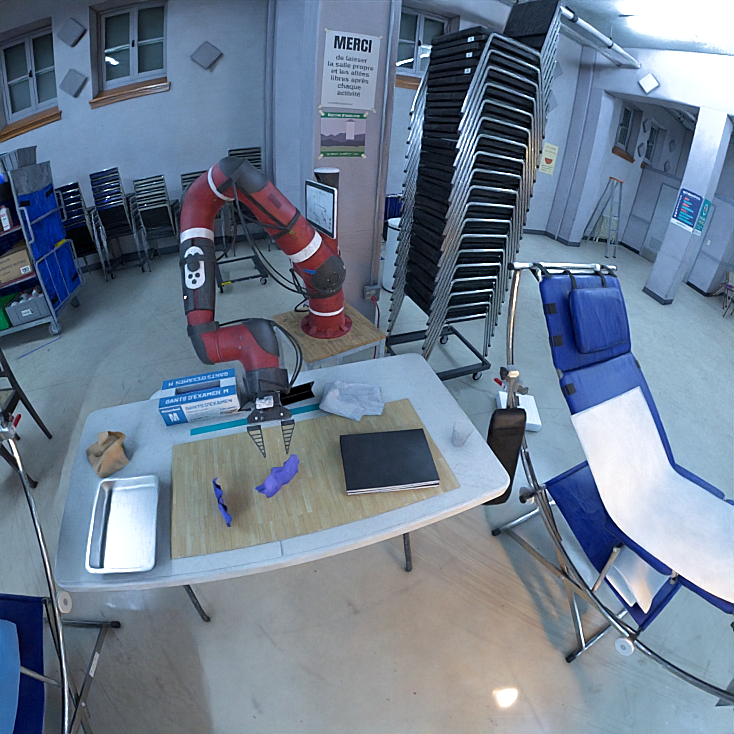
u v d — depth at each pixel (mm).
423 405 1014
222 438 855
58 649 514
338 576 1230
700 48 1738
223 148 3434
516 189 1453
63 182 2722
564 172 5136
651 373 2524
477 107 1088
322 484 777
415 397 1040
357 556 1307
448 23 3187
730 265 4972
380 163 1664
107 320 2622
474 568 1273
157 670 783
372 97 1412
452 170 1372
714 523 671
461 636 1036
